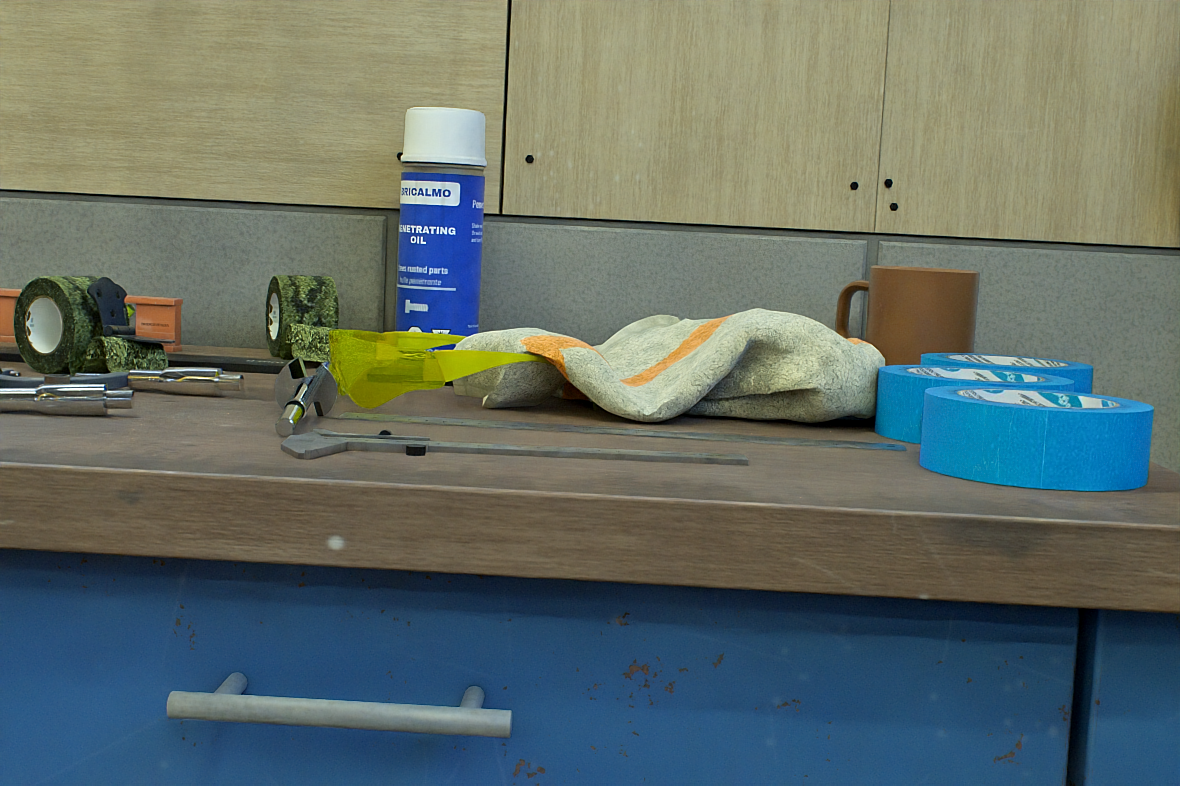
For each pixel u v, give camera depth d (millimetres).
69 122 1279
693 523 660
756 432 899
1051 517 663
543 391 951
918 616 698
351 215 1282
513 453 763
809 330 912
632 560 663
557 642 704
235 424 824
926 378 876
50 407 818
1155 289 1268
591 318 1283
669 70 1260
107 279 1017
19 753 717
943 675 701
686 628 702
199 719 670
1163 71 1250
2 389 820
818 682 703
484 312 1285
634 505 660
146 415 842
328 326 1198
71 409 820
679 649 703
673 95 1262
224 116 1275
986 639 699
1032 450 738
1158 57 1249
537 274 1281
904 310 1129
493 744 710
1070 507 689
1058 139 1258
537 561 664
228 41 1268
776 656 702
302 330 1160
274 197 1281
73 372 1004
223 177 1280
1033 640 698
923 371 946
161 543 668
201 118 1276
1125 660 692
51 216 1288
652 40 1258
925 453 788
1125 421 742
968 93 1256
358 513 664
